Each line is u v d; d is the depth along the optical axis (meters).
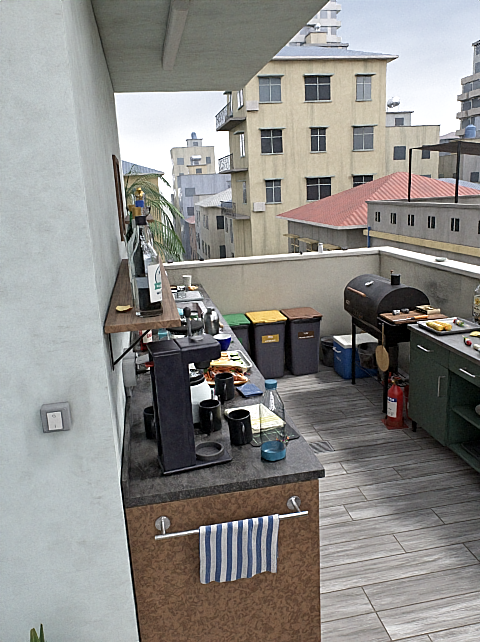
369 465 3.333
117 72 3.677
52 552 1.496
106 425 1.437
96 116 1.976
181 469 1.643
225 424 1.973
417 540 2.620
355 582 2.366
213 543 1.531
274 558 1.577
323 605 2.247
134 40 2.924
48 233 1.292
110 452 1.458
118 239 2.778
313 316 4.808
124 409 1.992
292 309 5.068
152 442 1.860
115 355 1.796
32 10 1.175
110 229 2.177
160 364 1.549
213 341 1.607
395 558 2.503
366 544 2.611
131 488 1.578
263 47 3.210
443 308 4.181
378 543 2.613
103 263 1.657
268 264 5.028
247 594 1.688
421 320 3.637
